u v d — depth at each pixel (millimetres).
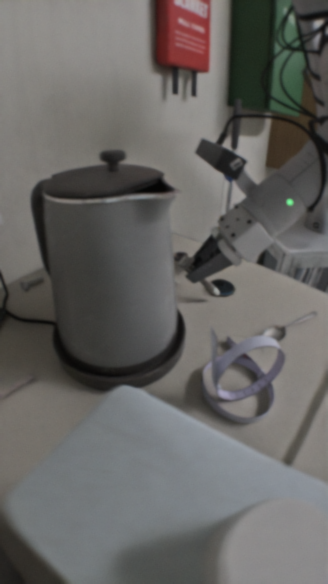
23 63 322
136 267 238
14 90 337
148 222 223
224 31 575
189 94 611
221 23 552
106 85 445
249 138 936
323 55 261
